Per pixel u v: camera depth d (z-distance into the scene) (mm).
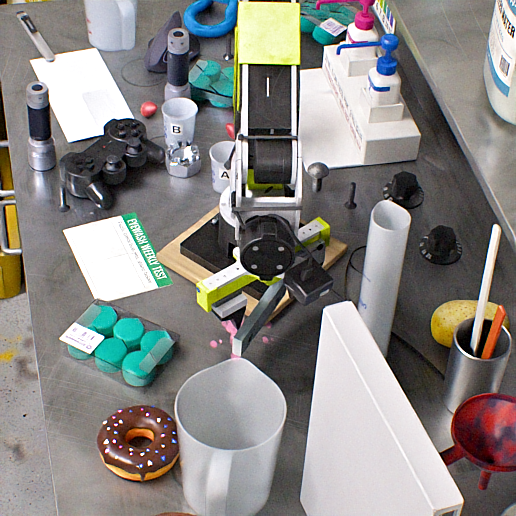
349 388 1246
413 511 1151
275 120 1454
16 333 2866
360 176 1908
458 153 1895
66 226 1804
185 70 1935
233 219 1679
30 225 1803
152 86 2042
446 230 1782
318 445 1379
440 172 1923
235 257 1574
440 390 1621
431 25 1310
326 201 1866
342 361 1249
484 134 1187
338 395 1282
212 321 1689
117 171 1826
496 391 1572
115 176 1828
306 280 1495
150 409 1533
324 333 1283
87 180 1817
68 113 1982
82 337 1621
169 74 1942
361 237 1815
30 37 2120
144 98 2019
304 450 1546
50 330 1664
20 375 2780
